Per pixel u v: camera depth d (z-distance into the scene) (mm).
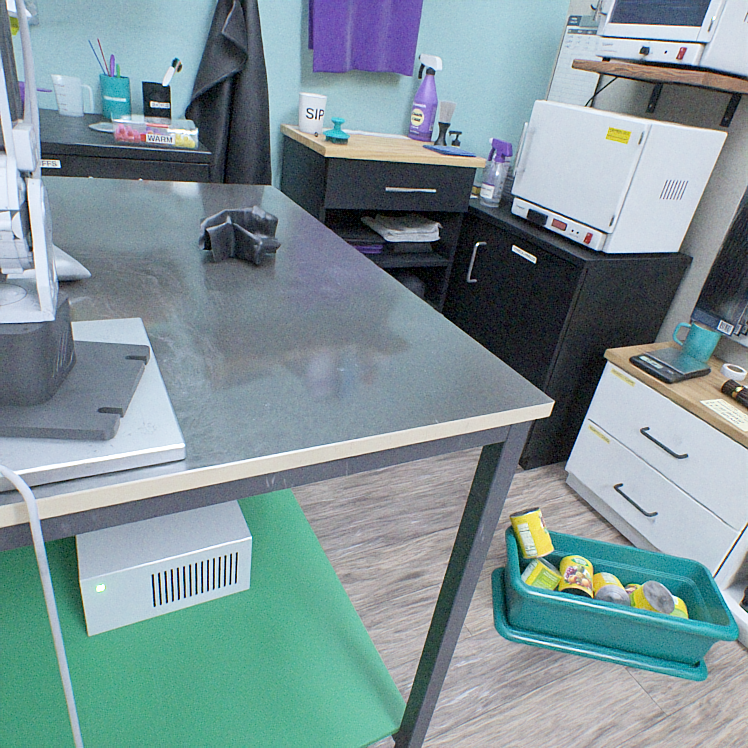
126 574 907
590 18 1907
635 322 1731
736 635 1220
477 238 1884
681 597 1425
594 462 1689
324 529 1529
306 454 445
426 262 1853
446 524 1614
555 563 1437
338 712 888
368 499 1657
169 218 907
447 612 715
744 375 1541
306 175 1655
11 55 356
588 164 1525
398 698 922
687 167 1497
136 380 452
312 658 960
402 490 1714
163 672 903
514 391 571
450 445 539
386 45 1712
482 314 1903
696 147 1474
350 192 1589
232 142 1639
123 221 860
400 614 1330
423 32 1832
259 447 434
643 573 1415
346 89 1814
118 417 405
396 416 500
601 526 1702
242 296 680
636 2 1520
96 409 408
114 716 837
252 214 811
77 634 938
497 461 593
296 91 1750
